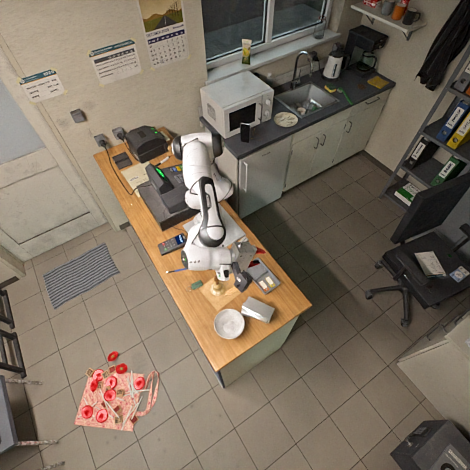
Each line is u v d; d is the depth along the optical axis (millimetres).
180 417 2089
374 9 2487
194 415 2094
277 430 2034
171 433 2037
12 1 1422
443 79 2429
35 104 1795
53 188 2450
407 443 1853
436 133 2410
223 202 1940
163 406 2129
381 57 2783
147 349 2351
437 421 1878
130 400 2145
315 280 2649
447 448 1704
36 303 2583
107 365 2290
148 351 2343
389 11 2388
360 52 2812
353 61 2843
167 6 1815
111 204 2696
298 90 2757
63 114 1927
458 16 2034
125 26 1769
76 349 2361
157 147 2124
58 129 1976
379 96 2800
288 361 2280
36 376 2255
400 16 2339
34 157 2173
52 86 1779
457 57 2273
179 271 1670
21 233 2584
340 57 2619
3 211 2349
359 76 2812
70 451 1990
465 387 1736
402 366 2195
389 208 3075
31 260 2826
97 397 2159
